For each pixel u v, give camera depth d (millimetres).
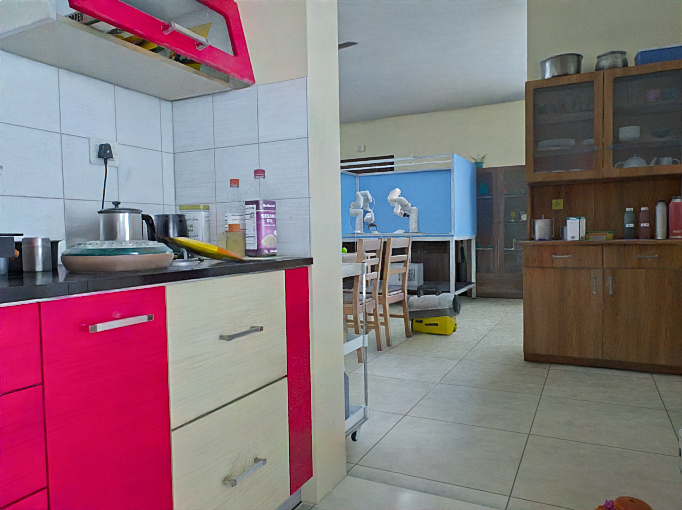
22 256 1193
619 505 1530
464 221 6264
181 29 1382
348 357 3783
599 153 3372
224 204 1835
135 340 1048
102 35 1305
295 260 1574
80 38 1302
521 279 6766
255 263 1388
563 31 3723
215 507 1273
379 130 7985
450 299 4482
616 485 1822
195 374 1207
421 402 2751
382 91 6444
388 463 2030
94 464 962
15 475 830
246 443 1386
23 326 841
